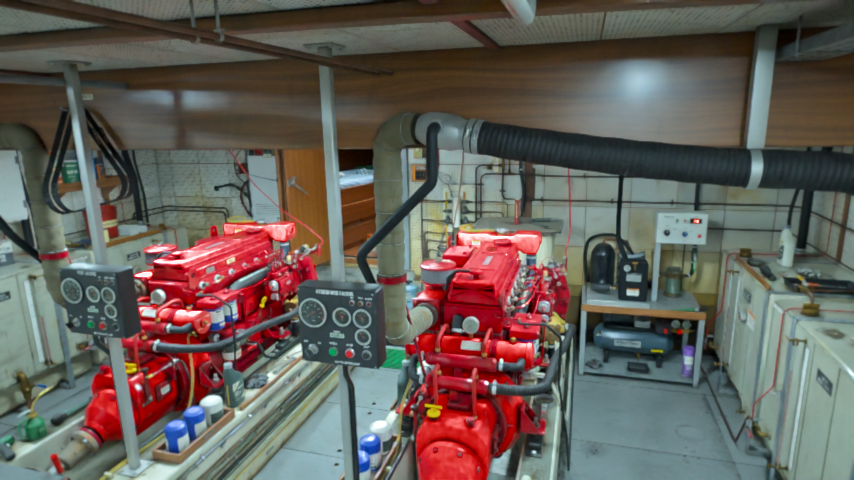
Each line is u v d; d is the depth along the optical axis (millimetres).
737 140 1506
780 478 2575
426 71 1713
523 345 2136
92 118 2112
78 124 1830
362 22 994
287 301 3324
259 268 3271
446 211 4109
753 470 2636
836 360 1882
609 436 2940
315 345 1656
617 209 3752
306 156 4081
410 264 4399
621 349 3678
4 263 3381
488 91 1671
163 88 2009
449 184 4151
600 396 3359
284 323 3476
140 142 2094
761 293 2672
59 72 2131
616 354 3827
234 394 2584
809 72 1423
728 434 2935
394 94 1760
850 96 1409
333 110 1569
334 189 1607
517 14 665
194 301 2728
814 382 2039
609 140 1493
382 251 1826
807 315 2260
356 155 6180
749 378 2795
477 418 2016
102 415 2321
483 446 1939
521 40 1523
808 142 1458
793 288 2574
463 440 1957
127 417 2083
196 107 1986
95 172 4124
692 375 3601
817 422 2000
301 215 4087
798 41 1223
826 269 2923
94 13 687
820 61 1411
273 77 1870
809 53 1215
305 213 4127
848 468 1762
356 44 1538
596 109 1593
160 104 2028
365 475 1977
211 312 2680
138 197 4544
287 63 1843
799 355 2187
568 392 3090
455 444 1943
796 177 1357
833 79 1411
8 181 3364
